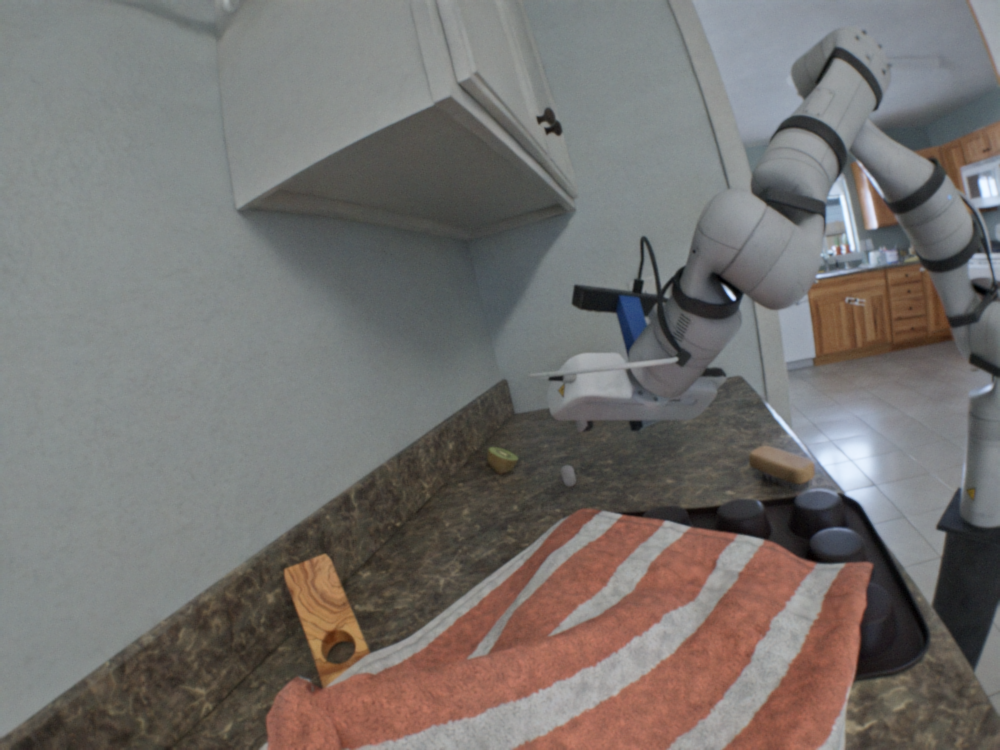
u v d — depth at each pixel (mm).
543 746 211
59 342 262
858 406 2753
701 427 766
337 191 588
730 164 918
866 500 1709
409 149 516
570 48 962
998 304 387
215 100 430
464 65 372
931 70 1856
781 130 324
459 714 195
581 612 334
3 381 211
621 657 268
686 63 892
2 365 211
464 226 1073
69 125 255
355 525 564
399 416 745
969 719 136
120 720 221
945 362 2952
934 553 1204
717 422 768
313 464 539
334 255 641
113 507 290
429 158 566
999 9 520
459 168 638
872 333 3688
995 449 409
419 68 363
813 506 378
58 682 196
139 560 301
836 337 3824
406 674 198
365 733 169
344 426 609
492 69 443
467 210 918
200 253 414
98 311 299
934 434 1983
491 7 557
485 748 192
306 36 385
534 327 1174
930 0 1164
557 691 235
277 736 150
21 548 204
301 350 552
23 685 168
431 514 688
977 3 586
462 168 642
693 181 967
